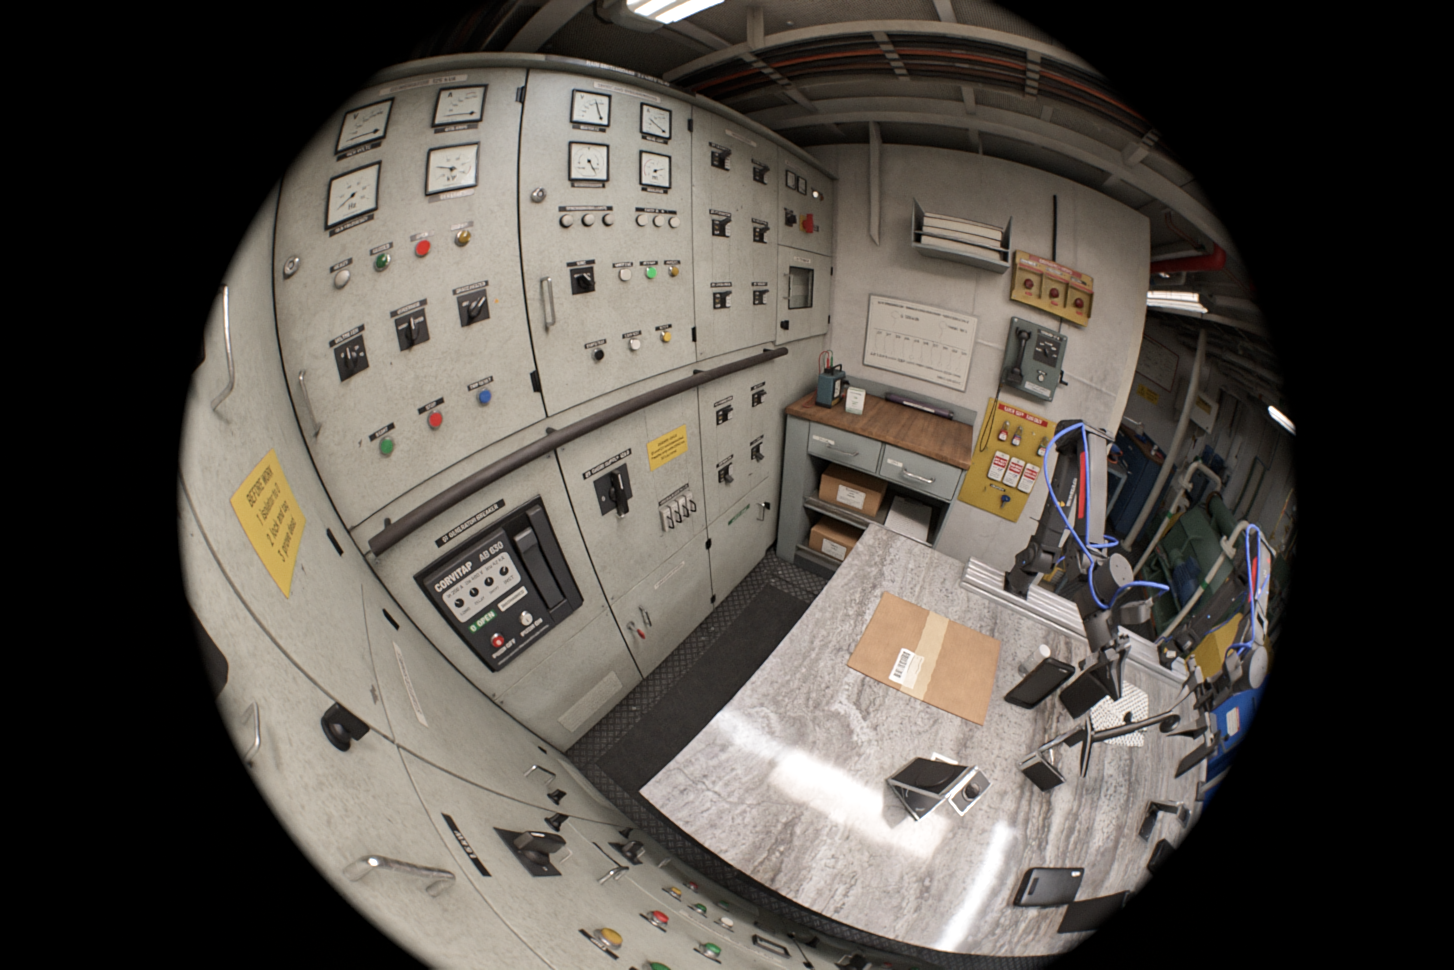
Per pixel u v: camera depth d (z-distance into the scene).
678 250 0.710
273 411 0.124
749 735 0.472
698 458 1.096
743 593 1.745
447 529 0.505
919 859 0.264
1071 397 0.995
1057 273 0.746
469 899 0.061
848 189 1.117
